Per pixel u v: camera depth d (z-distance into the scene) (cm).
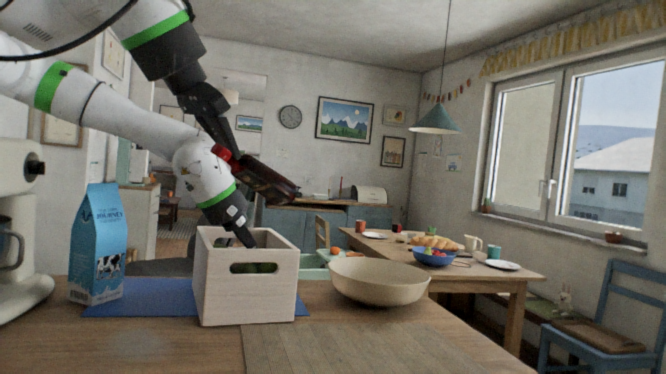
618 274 253.2
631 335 242.5
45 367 65.1
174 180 895.7
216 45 455.5
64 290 98.5
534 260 319.0
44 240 309.7
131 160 440.6
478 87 407.2
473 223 396.6
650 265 235.4
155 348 74.7
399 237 327.8
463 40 382.8
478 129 401.5
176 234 612.1
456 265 244.0
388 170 520.6
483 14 317.5
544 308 277.5
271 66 473.0
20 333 75.3
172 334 81.0
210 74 677.6
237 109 922.6
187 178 91.0
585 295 273.9
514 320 243.1
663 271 228.5
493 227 368.2
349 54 470.5
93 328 80.2
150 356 71.7
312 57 484.9
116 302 93.5
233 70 465.7
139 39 56.6
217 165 93.0
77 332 77.8
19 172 87.0
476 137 403.5
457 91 442.8
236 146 68.9
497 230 362.8
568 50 293.2
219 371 69.0
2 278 89.1
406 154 525.7
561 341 232.2
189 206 867.5
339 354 79.2
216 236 110.2
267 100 474.4
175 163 90.3
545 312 269.0
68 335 76.3
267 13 363.0
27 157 89.5
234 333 84.2
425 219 485.6
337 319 97.4
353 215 462.7
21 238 77.6
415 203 512.8
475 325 360.1
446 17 331.0
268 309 90.5
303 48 464.6
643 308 237.2
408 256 258.2
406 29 368.5
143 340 77.3
